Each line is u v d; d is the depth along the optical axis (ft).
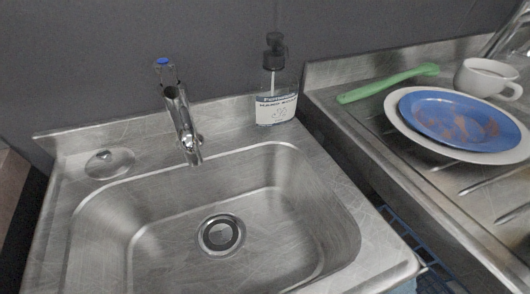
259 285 1.103
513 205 0.916
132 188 1.097
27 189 1.067
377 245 0.861
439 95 1.352
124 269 1.111
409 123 1.249
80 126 1.079
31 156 1.128
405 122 1.196
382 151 1.090
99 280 0.917
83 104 1.044
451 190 0.962
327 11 1.175
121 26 0.890
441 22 1.549
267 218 1.357
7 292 0.811
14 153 1.060
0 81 0.870
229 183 1.355
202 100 1.259
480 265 0.748
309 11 1.138
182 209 1.345
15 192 0.996
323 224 1.168
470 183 0.990
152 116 1.168
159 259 1.176
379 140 1.146
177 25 0.961
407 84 1.601
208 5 0.952
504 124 1.163
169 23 0.945
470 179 1.006
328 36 1.286
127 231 1.207
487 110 1.249
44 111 1.004
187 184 1.225
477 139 1.145
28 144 1.080
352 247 0.913
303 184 1.268
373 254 0.837
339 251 1.035
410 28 1.480
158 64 0.871
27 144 1.079
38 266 0.780
